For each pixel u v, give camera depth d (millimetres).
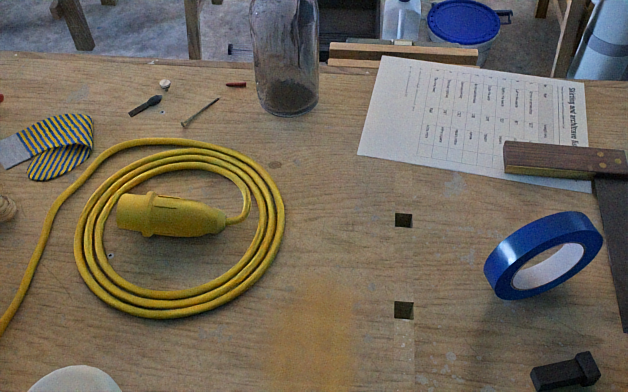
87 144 781
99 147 797
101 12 2473
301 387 587
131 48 2318
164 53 2296
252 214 722
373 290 654
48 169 770
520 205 724
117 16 2453
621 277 654
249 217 719
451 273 666
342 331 623
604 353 604
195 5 2026
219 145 795
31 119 833
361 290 654
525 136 795
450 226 706
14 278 671
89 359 609
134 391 587
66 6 2159
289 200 735
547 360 600
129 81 880
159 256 686
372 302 645
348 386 587
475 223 708
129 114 826
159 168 759
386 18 2075
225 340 620
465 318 631
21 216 726
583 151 753
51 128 818
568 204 724
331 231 704
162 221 669
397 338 618
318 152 785
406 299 646
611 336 615
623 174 731
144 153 788
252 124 819
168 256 686
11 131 819
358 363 602
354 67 894
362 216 717
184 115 833
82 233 703
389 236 699
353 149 787
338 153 783
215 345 616
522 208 721
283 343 616
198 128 816
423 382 588
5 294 658
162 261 682
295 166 770
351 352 609
